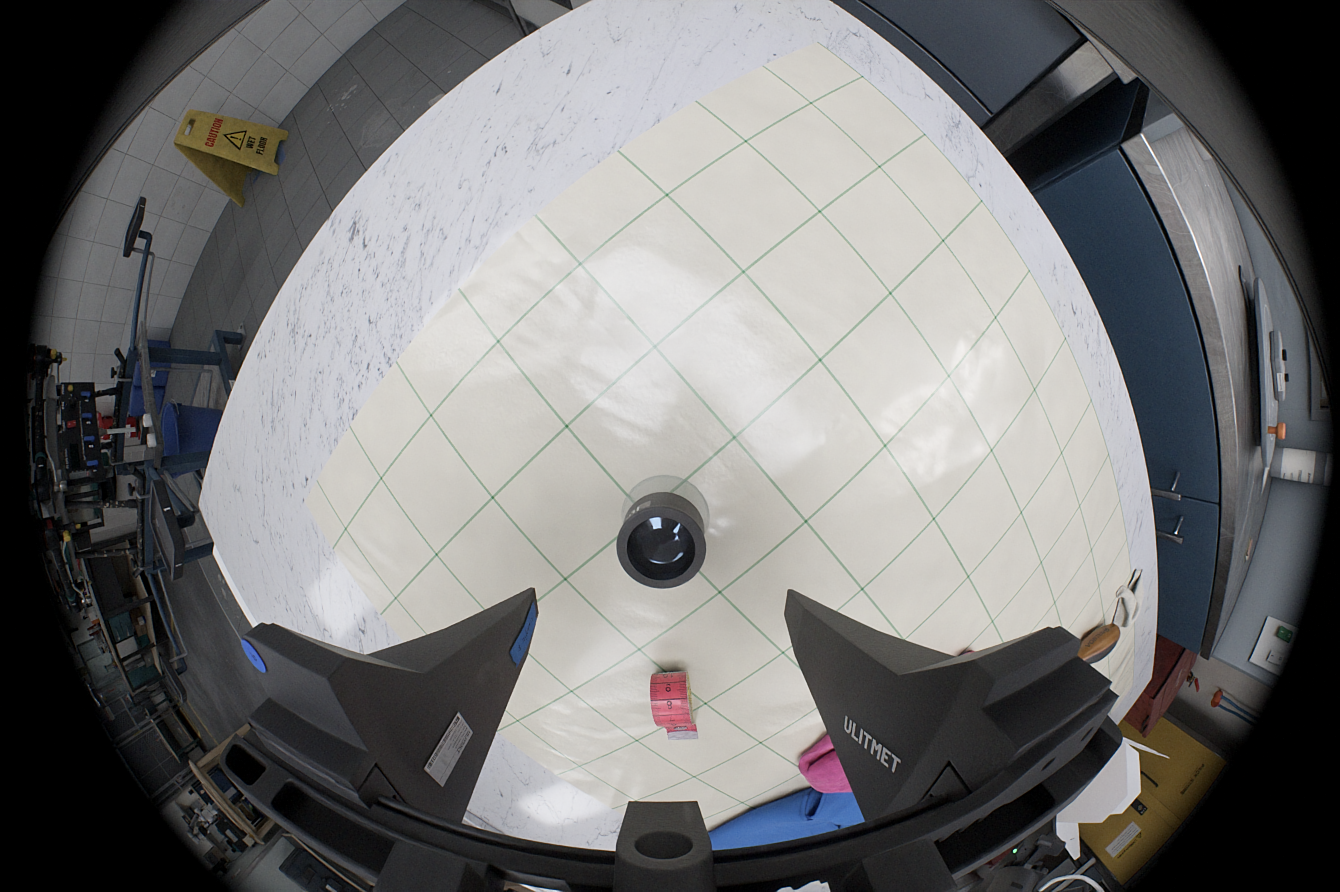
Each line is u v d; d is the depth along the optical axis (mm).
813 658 89
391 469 197
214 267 943
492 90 188
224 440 199
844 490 196
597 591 199
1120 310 231
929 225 189
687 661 200
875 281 191
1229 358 103
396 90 915
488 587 199
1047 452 194
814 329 192
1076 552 197
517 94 188
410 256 193
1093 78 108
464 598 200
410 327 194
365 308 194
